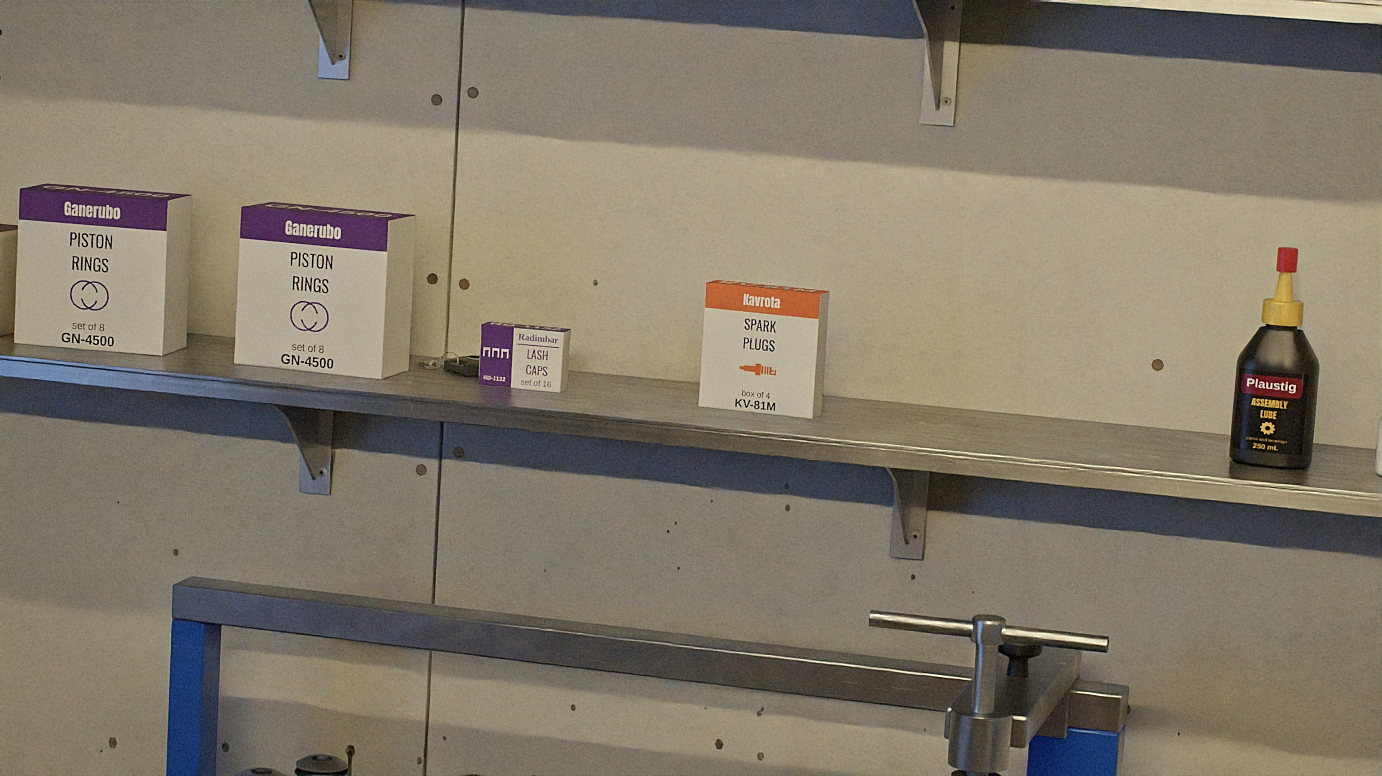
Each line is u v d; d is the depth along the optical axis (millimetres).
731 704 2855
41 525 3001
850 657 2686
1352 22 2432
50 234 2791
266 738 2970
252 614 2789
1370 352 2680
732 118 2792
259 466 2940
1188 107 2694
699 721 2864
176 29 2909
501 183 2850
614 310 2838
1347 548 2704
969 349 2764
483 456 2885
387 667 2932
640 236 2825
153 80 2920
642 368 2838
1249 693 2739
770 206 2793
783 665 2676
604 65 2814
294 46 2883
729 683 2690
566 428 2625
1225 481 2497
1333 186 2672
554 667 2892
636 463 2850
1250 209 2691
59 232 2789
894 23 2747
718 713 2859
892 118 2757
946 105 2735
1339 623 2713
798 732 2843
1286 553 2717
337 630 2772
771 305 2659
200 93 2911
